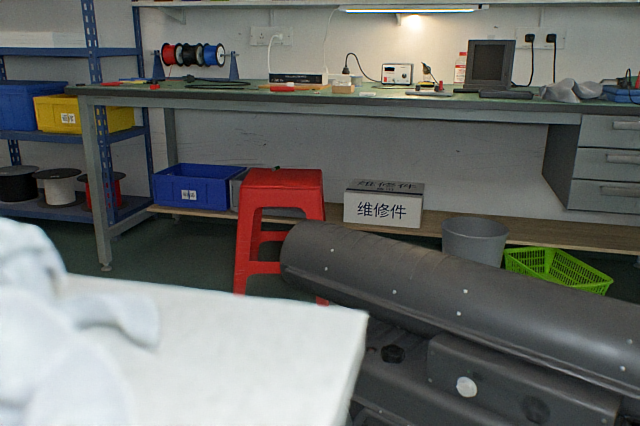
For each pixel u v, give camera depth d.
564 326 0.971
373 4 2.119
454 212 2.504
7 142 3.058
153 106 1.982
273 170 2.085
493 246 1.874
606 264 2.392
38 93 2.594
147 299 0.300
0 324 0.205
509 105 1.651
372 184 2.441
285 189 1.881
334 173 2.640
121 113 2.630
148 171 2.883
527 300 1.027
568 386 0.938
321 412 0.247
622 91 1.639
